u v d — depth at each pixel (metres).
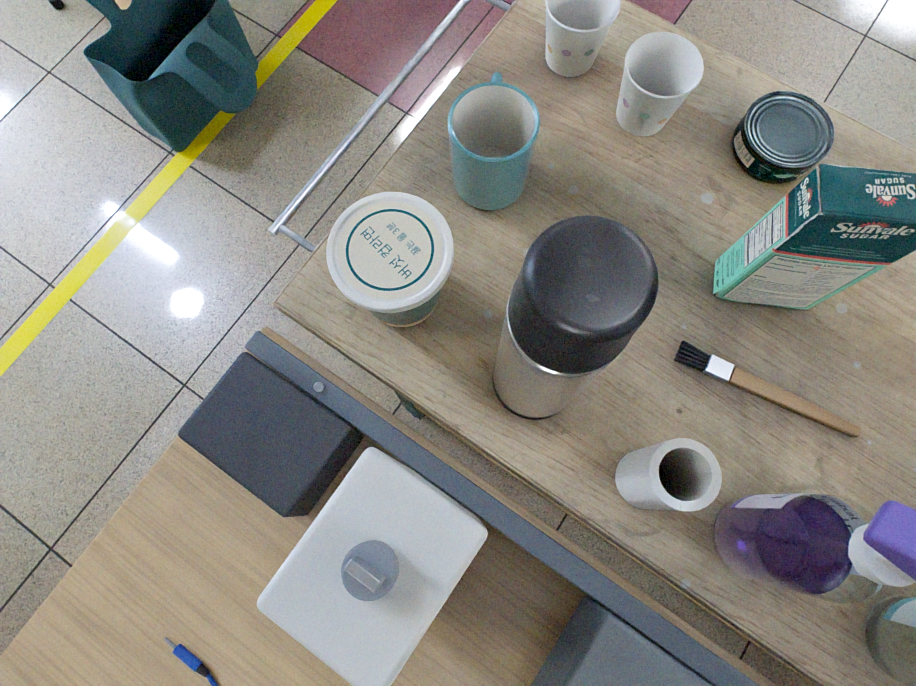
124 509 0.546
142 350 1.399
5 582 1.272
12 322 1.423
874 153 0.602
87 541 1.290
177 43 1.500
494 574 0.525
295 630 0.296
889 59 1.562
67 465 1.334
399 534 0.306
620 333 0.289
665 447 0.433
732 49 1.580
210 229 1.476
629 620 0.468
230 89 1.551
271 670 0.509
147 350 1.399
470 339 0.560
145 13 1.366
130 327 1.414
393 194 0.485
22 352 1.404
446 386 0.549
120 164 1.528
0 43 1.633
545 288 0.292
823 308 0.561
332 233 0.477
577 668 0.429
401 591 0.299
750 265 0.493
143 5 1.357
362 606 0.298
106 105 1.575
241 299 1.427
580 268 0.294
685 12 1.613
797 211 0.425
